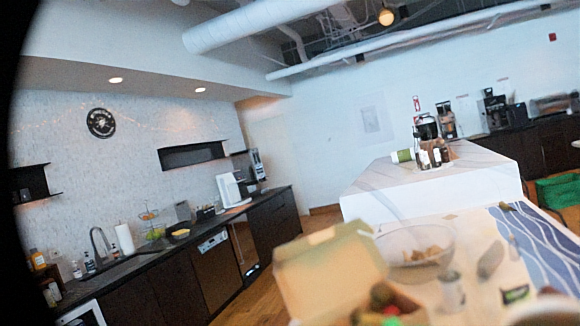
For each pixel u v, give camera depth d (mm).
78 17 1964
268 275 3650
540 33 5069
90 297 1673
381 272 981
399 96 5648
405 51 5548
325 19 5258
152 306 2132
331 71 5846
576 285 841
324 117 5962
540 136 4757
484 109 4879
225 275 3042
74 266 2026
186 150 3786
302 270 942
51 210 2059
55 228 2056
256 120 6232
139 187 2984
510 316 490
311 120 6019
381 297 885
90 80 2362
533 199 3977
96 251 2275
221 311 2929
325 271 955
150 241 2955
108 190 2629
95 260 2333
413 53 5525
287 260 953
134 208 2866
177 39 3079
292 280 917
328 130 5973
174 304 2337
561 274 920
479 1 5203
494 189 1791
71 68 2006
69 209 2219
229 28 3062
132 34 2488
